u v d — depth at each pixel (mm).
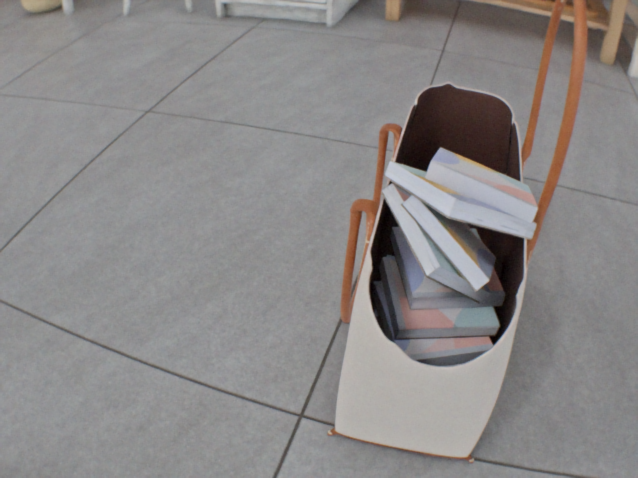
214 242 839
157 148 1057
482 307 520
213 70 1353
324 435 584
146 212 898
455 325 498
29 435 560
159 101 1224
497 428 582
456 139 755
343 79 1298
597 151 1064
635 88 1356
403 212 479
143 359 663
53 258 807
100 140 1090
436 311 511
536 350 669
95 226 869
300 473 546
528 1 1519
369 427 520
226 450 567
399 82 1289
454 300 509
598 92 1308
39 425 573
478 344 503
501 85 1299
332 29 1591
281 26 1617
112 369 648
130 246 831
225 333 700
